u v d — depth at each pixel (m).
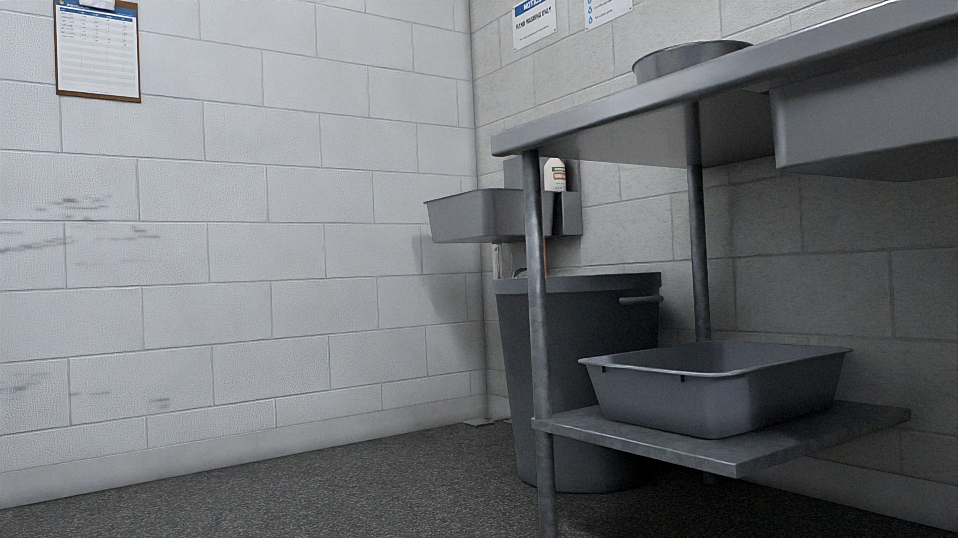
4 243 1.950
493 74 2.782
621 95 1.216
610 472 1.808
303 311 2.440
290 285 2.418
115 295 2.104
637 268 2.172
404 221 2.689
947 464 1.464
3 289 1.944
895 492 1.548
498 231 2.191
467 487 1.921
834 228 1.652
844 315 1.637
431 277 2.748
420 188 2.737
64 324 2.025
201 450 2.221
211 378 2.253
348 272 2.545
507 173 2.694
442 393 2.753
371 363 2.582
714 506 1.677
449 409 2.762
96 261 2.079
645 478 1.871
